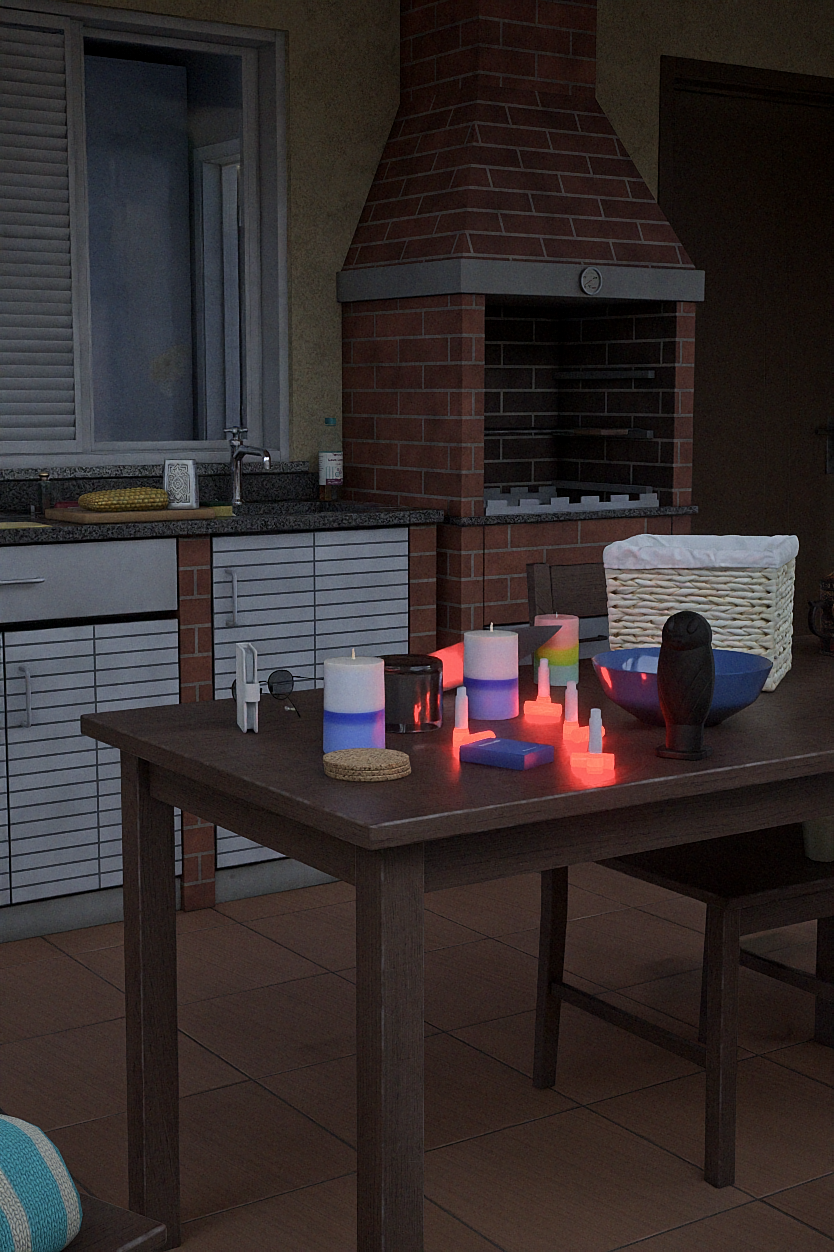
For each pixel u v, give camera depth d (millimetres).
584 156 4537
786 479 5842
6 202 4173
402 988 1870
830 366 5899
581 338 4931
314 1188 2632
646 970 3614
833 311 5879
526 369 4958
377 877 1847
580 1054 3159
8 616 3697
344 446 4714
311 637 4120
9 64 4150
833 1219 2540
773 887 2621
